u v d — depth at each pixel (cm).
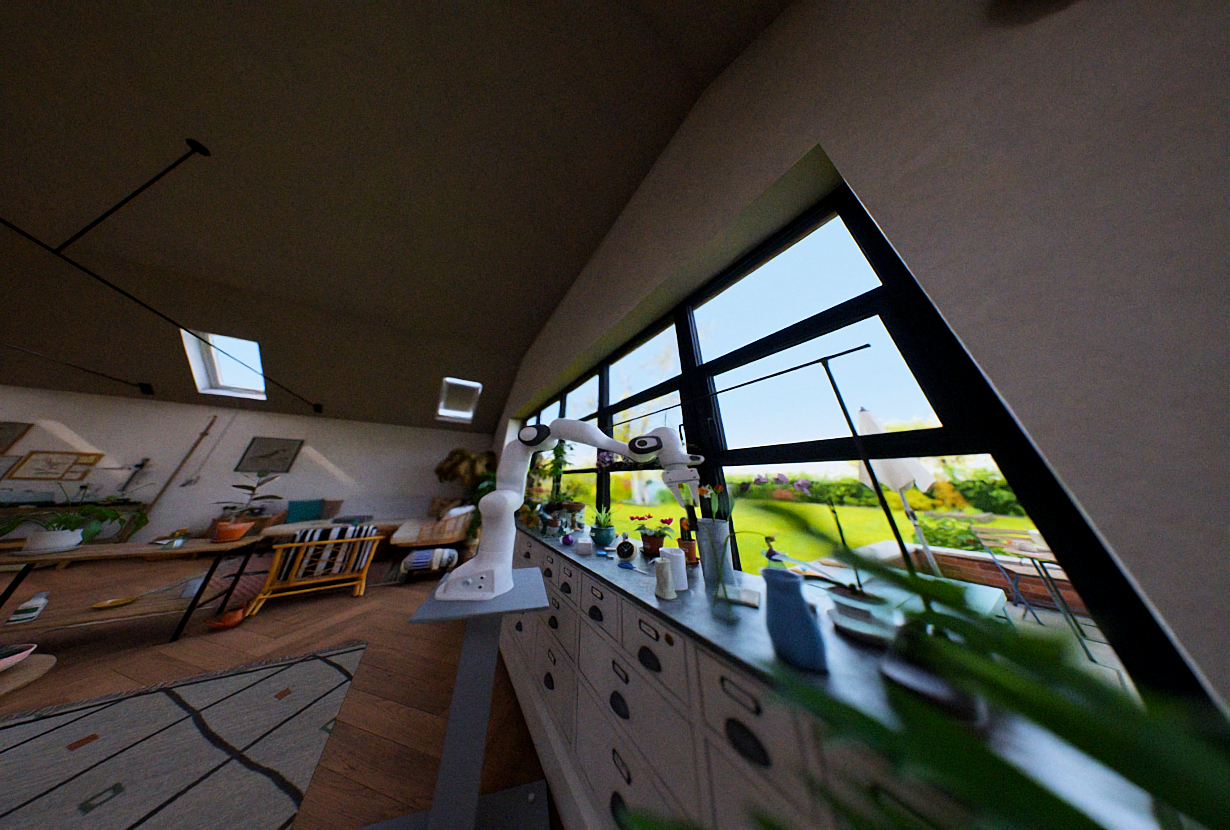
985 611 15.6
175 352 335.5
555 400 340.0
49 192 214.0
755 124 110.5
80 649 143.6
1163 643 40.4
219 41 138.0
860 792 21.7
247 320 338.3
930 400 67.4
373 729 101.1
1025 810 16.0
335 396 426.2
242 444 384.1
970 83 57.5
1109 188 41.3
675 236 142.9
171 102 160.9
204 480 355.4
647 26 130.9
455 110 161.9
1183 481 32.8
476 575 75.2
